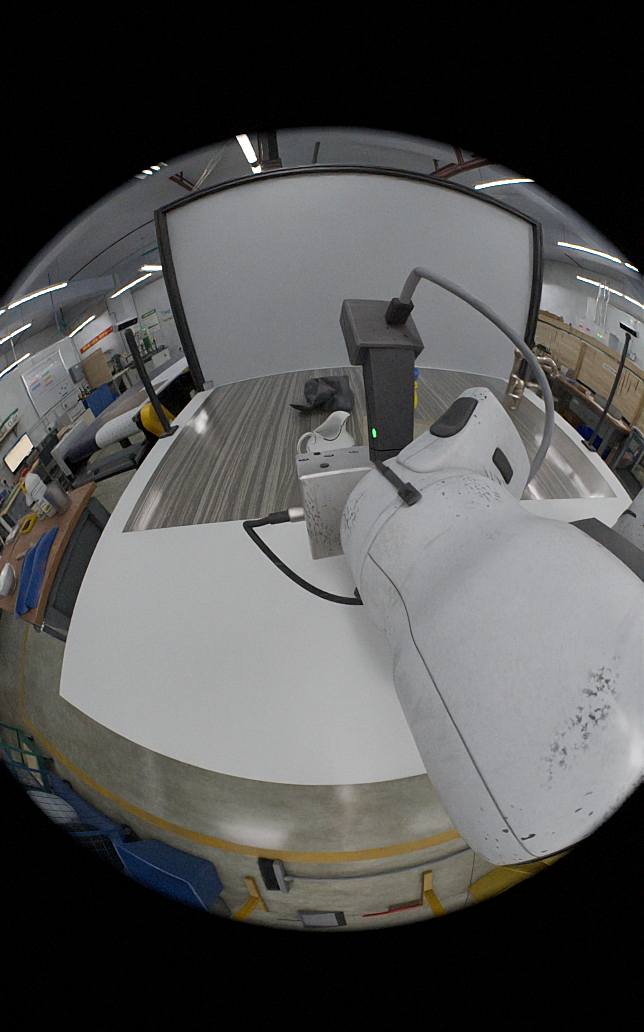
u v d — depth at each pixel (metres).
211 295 0.627
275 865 0.273
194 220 0.287
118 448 2.439
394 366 0.118
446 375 0.883
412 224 0.387
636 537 0.109
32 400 1.171
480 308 0.071
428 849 0.312
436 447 0.101
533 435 0.589
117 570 0.393
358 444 0.561
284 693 0.268
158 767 0.582
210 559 0.398
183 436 0.690
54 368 1.386
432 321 0.767
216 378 0.955
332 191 0.269
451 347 0.858
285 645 0.308
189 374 1.024
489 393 0.094
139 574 0.386
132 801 0.381
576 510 0.400
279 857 0.333
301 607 0.340
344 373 0.892
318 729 0.237
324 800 0.563
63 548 0.404
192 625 0.327
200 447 0.627
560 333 1.109
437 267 0.547
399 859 0.298
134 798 0.402
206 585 0.368
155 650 0.299
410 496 0.082
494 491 0.077
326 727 0.239
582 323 1.413
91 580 0.379
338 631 0.316
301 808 0.537
